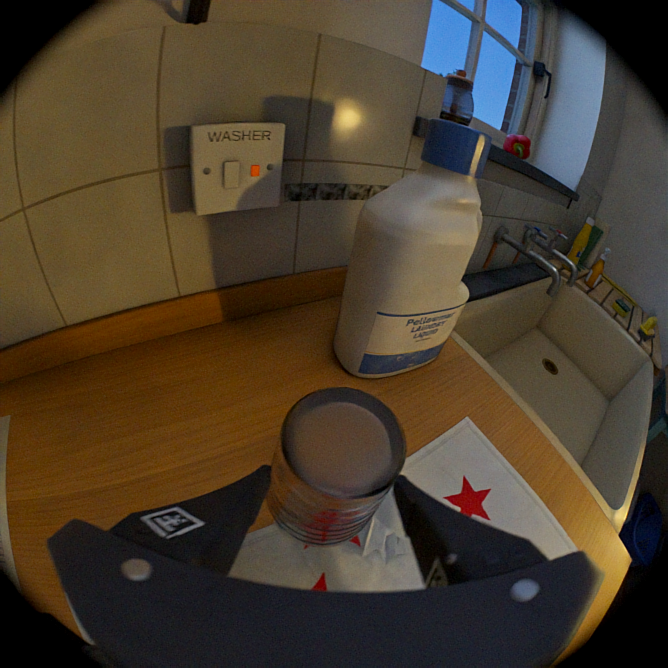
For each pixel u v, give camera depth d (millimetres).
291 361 330
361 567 175
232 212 280
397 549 187
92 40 85
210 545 57
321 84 222
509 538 57
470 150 177
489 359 740
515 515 208
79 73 100
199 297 320
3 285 167
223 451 237
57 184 158
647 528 576
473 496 226
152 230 246
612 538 160
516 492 228
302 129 251
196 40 140
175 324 325
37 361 235
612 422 496
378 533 195
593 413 617
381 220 212
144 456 215
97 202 195
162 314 307
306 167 284
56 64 75
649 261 723
